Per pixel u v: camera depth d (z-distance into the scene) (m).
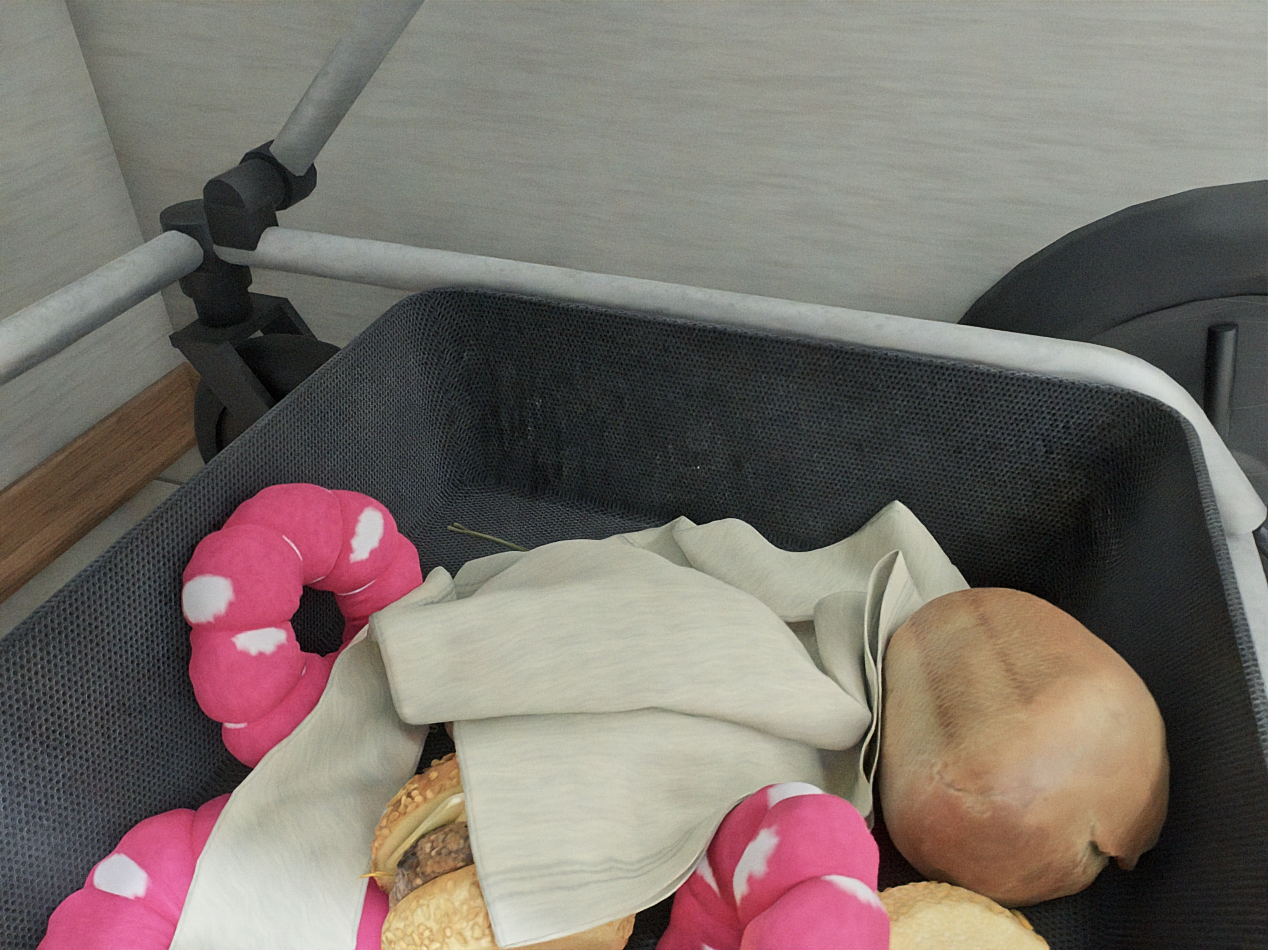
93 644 0.315
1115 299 0.436
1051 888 0.274
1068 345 0.420
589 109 0.549
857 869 0.240
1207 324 0.439
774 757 0.339
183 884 0.311
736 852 0.273
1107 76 0.458
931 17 0.467
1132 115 0.465
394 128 0.595
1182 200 0.421
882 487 0.463
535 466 0.524
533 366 0.491
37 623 0.294
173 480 0.747
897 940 0.256
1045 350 0.419
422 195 0.617
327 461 0.425
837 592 0.425
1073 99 0.469
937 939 0.258
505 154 0.582
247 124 0.628
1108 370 0.412
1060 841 0.261
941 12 0.465
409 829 0.289
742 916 0.250
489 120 0.572
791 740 0.347
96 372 0.697
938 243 0.530
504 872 0.260
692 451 0.487
